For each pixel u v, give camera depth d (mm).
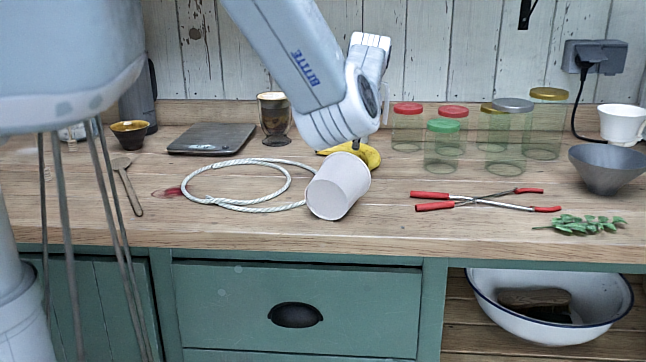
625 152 1040
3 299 592
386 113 1397
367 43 910
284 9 552
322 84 618
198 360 1049
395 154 1229
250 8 554
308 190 926
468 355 1158
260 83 1421
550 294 1279
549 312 1272
